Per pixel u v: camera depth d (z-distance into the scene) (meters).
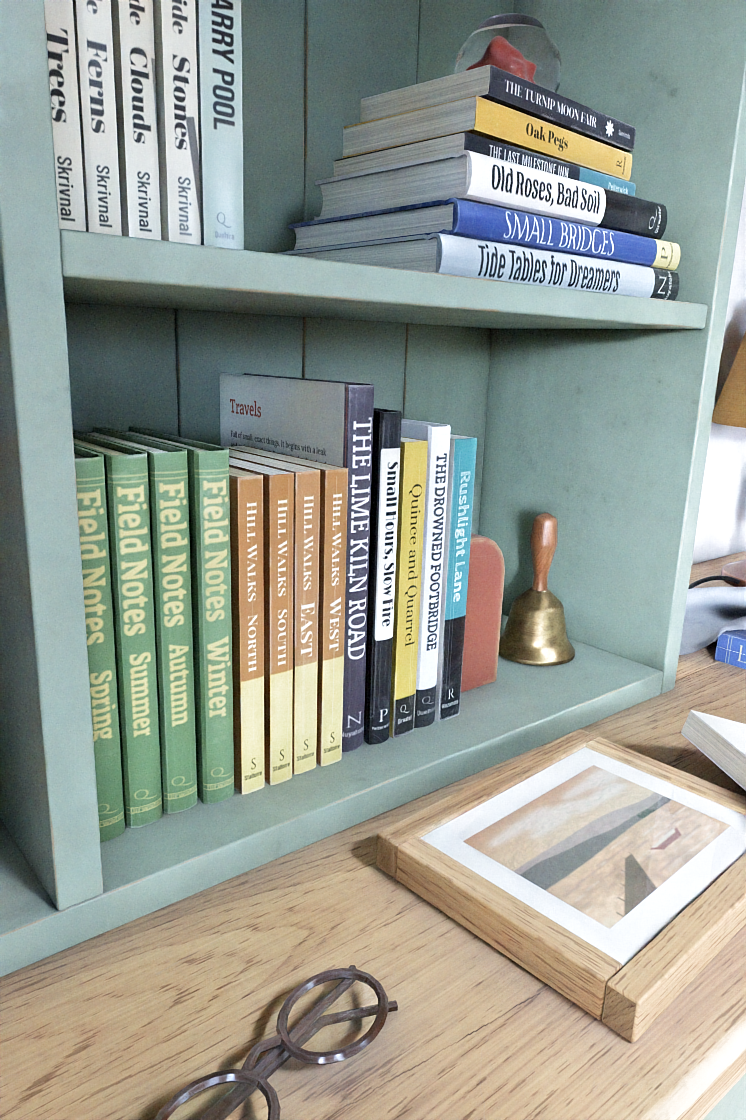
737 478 1.184
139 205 0.365
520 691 0.636
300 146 0.609
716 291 0.607
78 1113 0.300
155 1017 0.344
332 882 0.435
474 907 0.395
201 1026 0.341
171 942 0.388
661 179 0.627
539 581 0.698
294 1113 0.303
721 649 0.771
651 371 0.657
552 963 0.364
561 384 0.727
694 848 0.444
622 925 0.383
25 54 0.288
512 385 0.772
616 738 0.611
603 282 0.551
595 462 0.711
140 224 0.367
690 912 0.388
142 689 0.421
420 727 0.568
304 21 0.589
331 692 0.502
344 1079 0.318
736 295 1.070
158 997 0.355
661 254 0.590
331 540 0.475
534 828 0.458
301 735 0.496
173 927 0.398
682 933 0.373
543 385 0.743
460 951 0.388
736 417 0.961
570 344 0.714
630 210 0.559
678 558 0.662
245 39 0.564
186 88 0.363
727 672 0.749
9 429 0.323
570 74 0.676
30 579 0.331
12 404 0.315
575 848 0.441
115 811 0.426
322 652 0.491
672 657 0.690
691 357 0.628
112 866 0.407
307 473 0.455
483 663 0.637
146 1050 0.328
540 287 0.490
